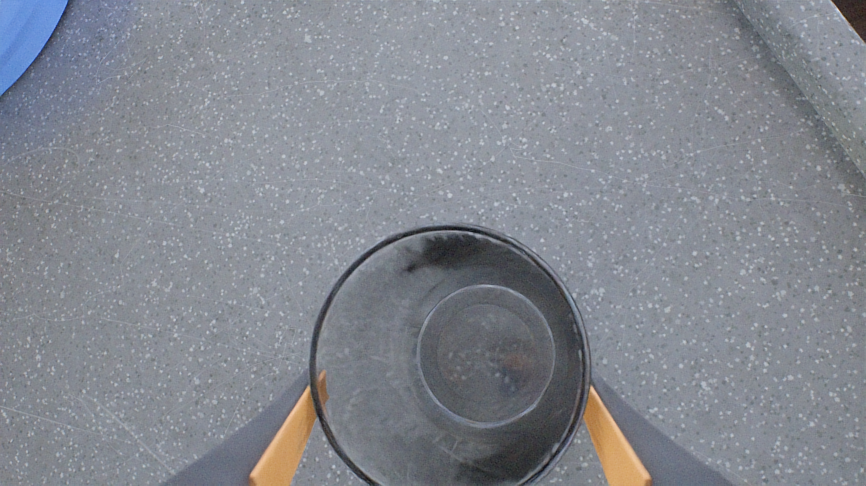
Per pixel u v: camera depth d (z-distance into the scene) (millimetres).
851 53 189
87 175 248
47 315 240
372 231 222
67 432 230
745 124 205
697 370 195
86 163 250
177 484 87
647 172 208
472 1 231
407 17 235
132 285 236
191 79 247
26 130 258
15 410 235
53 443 230
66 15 266
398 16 236
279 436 105
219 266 230
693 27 214
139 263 237
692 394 194
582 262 207
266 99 240
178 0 256
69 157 252
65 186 249
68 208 247
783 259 196
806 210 197
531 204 214
